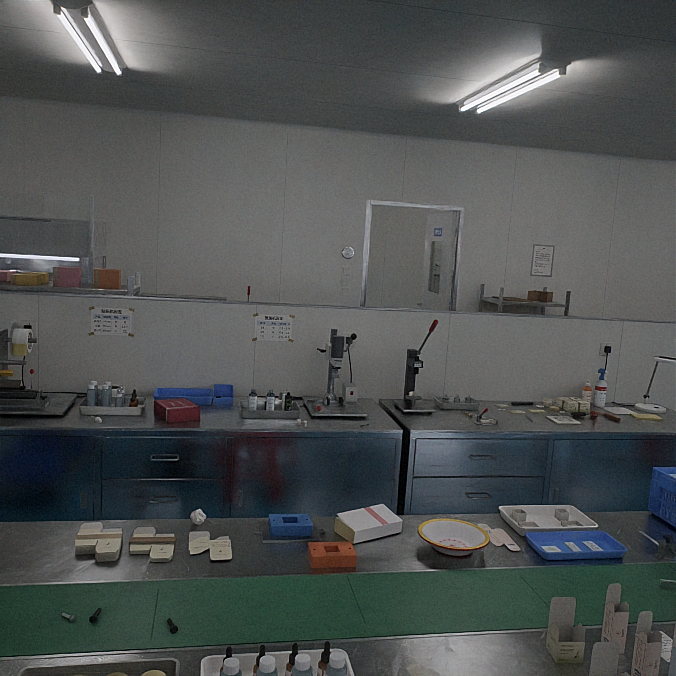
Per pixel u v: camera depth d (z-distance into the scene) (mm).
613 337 4283
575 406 3997
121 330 3705
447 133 6310
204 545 1995
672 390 4420
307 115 5851
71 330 3656
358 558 1985
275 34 3573
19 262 6023
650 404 4200
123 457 3121
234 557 1943
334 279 6630
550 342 4205
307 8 3139
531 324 4163
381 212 11288
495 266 6928
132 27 3612
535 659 1547
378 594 1785
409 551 2052
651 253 7243
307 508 3327
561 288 7102
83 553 1900
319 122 6161
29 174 5977
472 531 2144
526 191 6877
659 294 7331
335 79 4482
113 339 3705
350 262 6636
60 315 3635
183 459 3175
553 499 3578
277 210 6431
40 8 3390
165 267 6310
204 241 6344
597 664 1413
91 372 3707
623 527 2341
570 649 1536
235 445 3213
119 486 3136
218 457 3206
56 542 1964
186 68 4443
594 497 3627
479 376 4147
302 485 3305
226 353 3833
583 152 6907
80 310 3650
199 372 3819
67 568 1820
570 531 2204
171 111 6083
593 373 4292
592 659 1410
